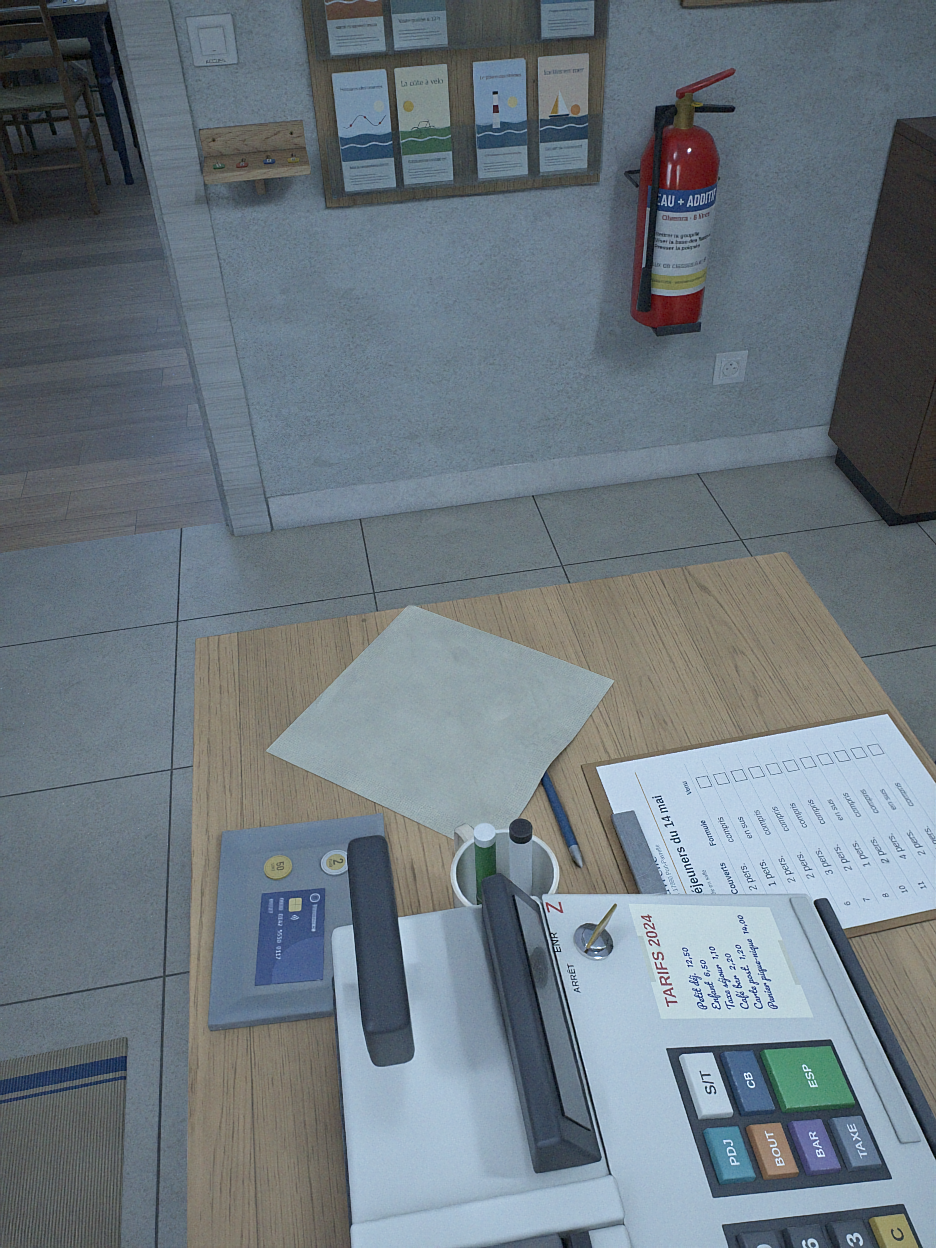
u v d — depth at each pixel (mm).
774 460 2724
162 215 2022
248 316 2201
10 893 1771
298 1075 746
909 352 2271
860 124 2182
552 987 596
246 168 1904
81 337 3444
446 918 648
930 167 2091
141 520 2615
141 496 2699
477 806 929
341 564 2451
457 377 2394
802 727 987
